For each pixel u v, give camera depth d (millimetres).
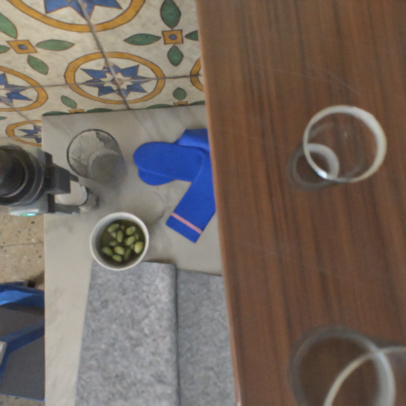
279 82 276
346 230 258
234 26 284
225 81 276
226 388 572
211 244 613
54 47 458
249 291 250
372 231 258
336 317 248
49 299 596
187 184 630
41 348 1130
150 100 626
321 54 280
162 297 581
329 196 262
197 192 623
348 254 255
